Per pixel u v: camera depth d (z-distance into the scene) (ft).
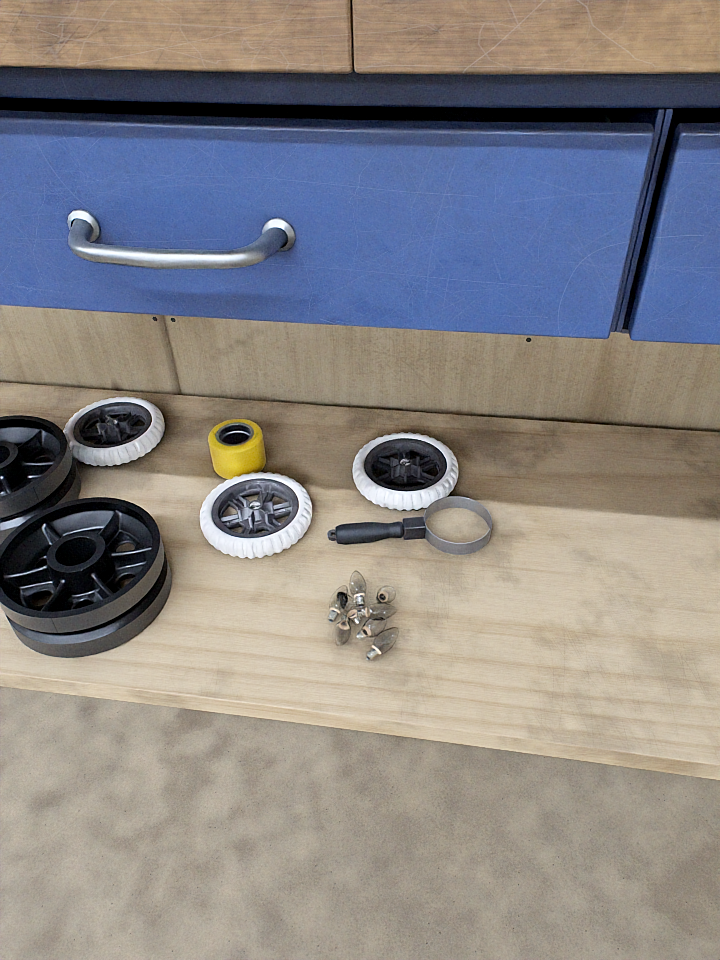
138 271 1.674
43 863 3.089
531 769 3.310
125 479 3.867
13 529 3.499
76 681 2.982
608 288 1.529
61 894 3.000
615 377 4.004
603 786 3.247
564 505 3.627
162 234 1.606
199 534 3.558
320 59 1.230
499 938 2.836
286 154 1.455
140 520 3.321
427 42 1.191
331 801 3.231
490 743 2.798
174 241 1.612
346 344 4.129
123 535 3.365
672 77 1.330
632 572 3.305
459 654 3.015
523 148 1.381
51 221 1.628
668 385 3.987
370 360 4.173
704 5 1.109
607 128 1.351
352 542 3.439
